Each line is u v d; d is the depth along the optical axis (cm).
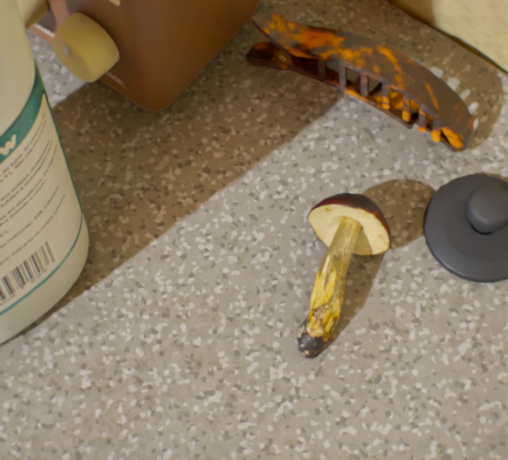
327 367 45.1
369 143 49.5
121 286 46.6
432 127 48.8
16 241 39.4
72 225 43.0
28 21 46.3
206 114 50.1
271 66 50.3
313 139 49.6
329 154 49.3
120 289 46.6
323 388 44.7
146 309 46.2
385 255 47.2
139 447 43.7
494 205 45.2
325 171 48.9
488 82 50.8
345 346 45.5
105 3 43.0
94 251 47.3
